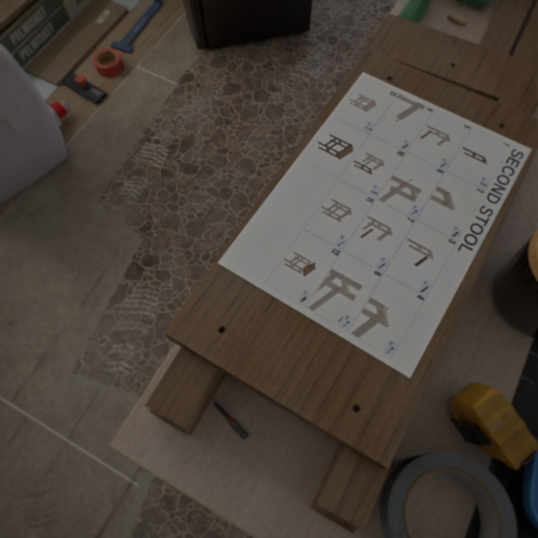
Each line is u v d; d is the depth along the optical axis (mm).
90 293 1542
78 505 1297
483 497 455
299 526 471
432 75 630
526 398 519
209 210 1662
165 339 1479
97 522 1281
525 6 732
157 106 1849
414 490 484
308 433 506
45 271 1573
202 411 506
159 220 1647
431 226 507
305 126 1807
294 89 1880
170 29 2015
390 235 502
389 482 471
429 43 649
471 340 546
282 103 1852
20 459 1344
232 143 1776
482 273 579
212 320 466
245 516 475
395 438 423
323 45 1974
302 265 489
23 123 1485
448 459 454
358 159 541
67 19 2021
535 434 504
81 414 1392
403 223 508
